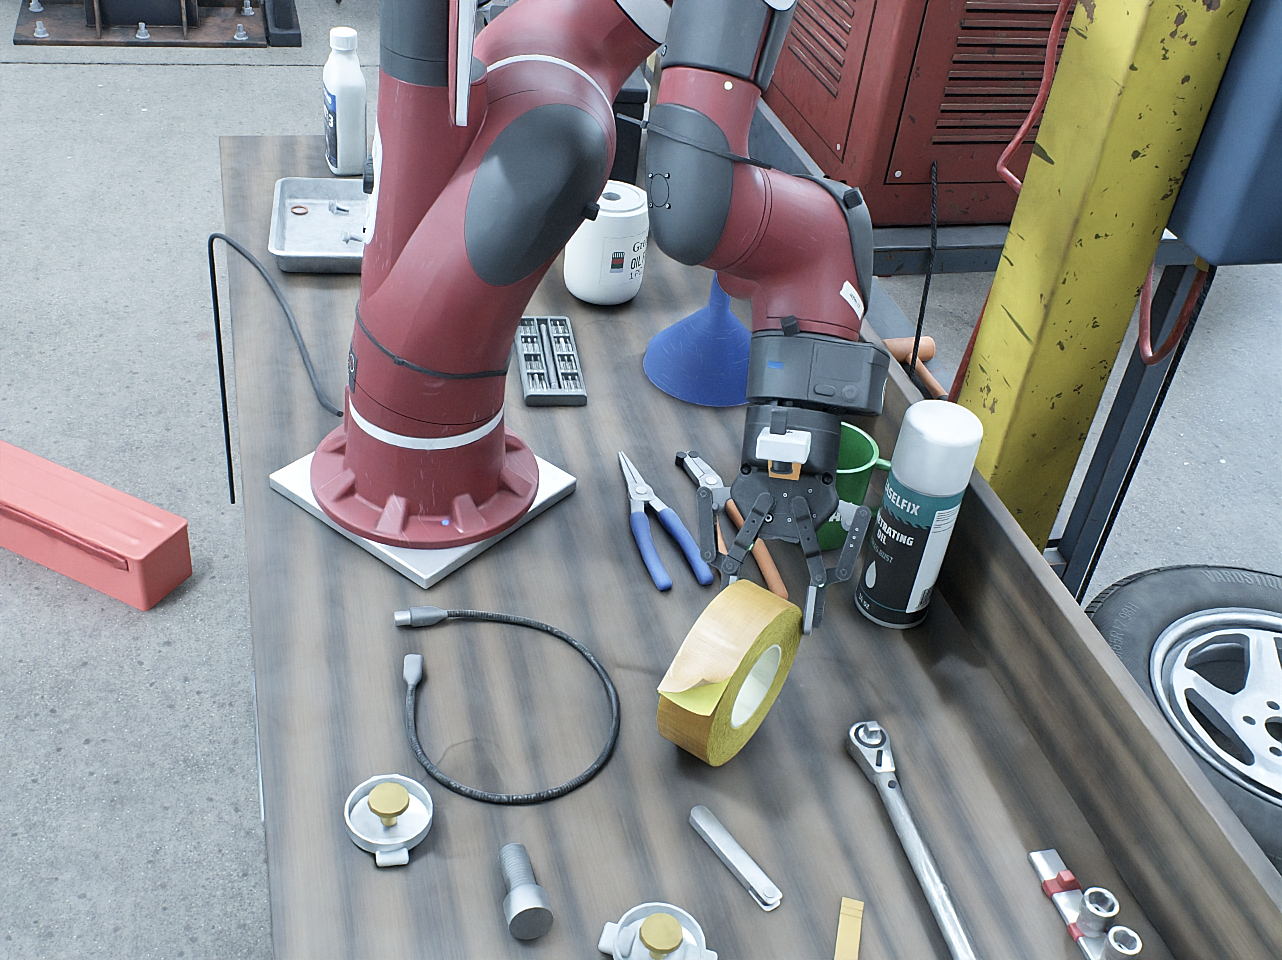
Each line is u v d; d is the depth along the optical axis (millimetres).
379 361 1127
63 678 2203
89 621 2310
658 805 1011
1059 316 1295
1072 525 2384
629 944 905
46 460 2446
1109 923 938
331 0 4856
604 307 1586
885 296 3074
